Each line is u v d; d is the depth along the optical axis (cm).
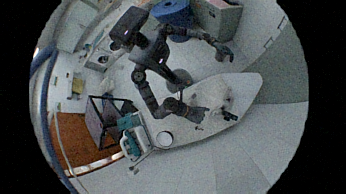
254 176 8.5
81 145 87.5
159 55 50.8
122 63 225.4
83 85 165.3
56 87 76.5
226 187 13.2
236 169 20.2
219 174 23.8
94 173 36.1
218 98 57.0
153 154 85.1
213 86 59.2
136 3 123.8
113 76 232.8
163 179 35.3
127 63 217.2
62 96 92.5
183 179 31.1
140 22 25.5
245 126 52.9
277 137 13.8
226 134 62.6
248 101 47.9
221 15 70.5
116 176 39.9
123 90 208.3
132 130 66.5
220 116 54.7
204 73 148.3
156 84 177.3
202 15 112.0
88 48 167.8
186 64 161.6
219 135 68.9
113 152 153.4
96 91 206.0
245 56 121.3
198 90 62.7
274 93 38.0
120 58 233.3
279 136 12.7
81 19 72.0
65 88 105.3
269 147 14.7
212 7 71.7
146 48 43.1
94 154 103.2
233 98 52.9
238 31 99.8
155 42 42.7
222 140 56.8
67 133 69.2
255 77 46.9
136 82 47.2
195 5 103.1
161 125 68.7
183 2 85.8
